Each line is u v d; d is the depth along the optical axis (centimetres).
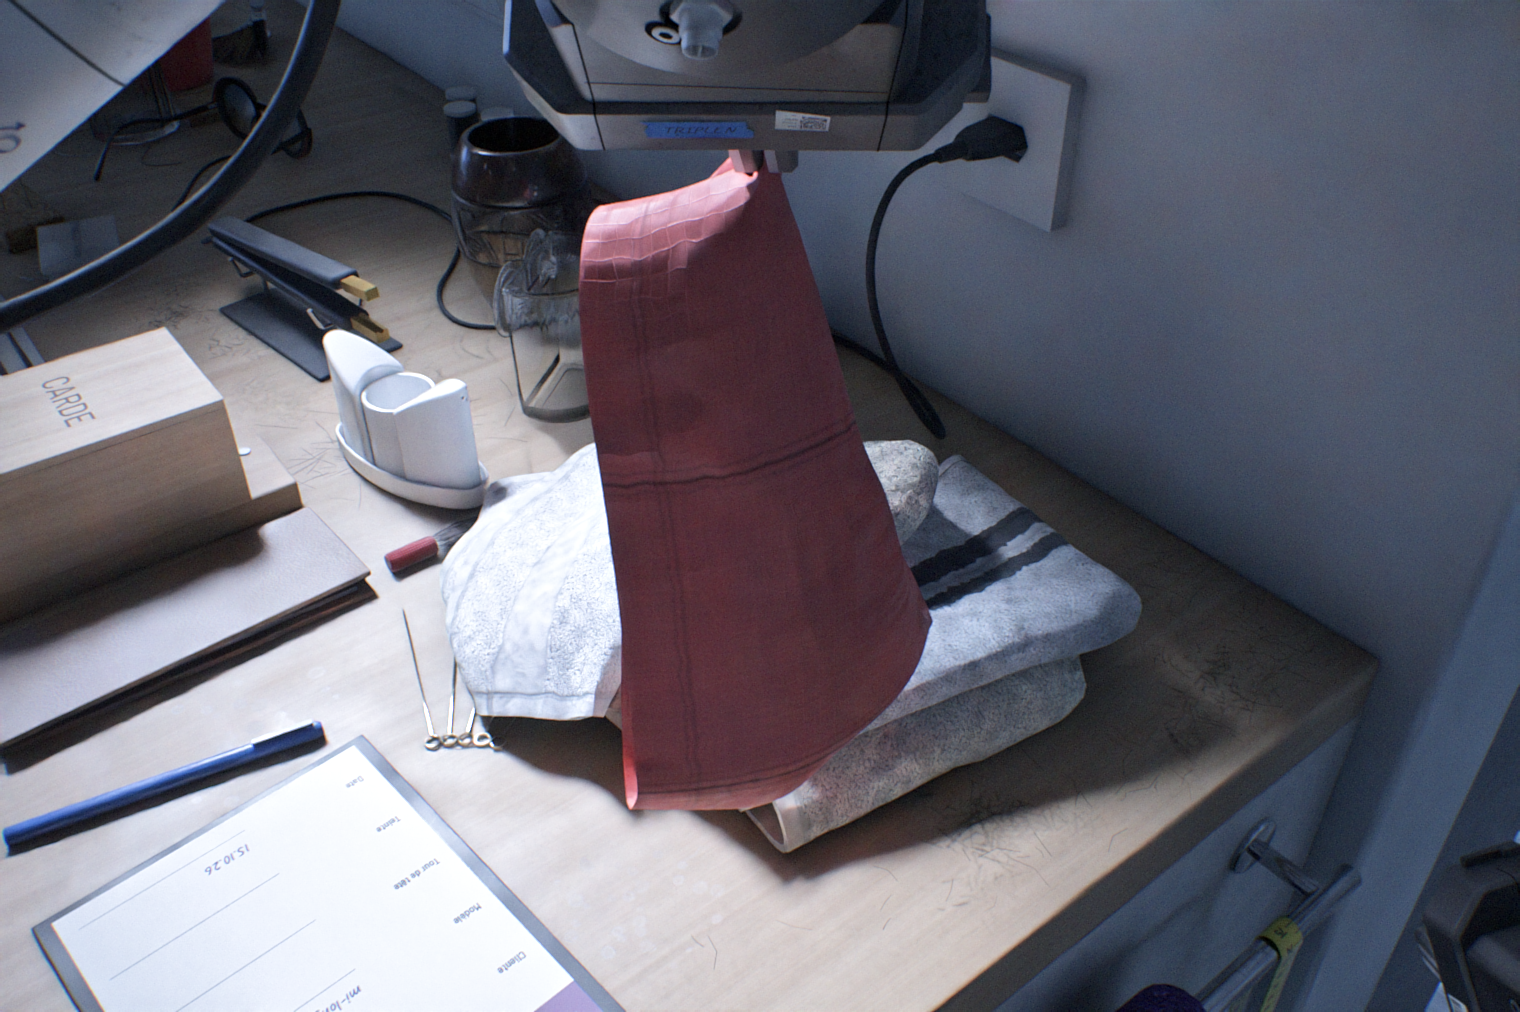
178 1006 54.0
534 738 66.3
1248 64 64.5
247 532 79.7
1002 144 75.4
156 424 73.0
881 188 89.9
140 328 99.7
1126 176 72.9
